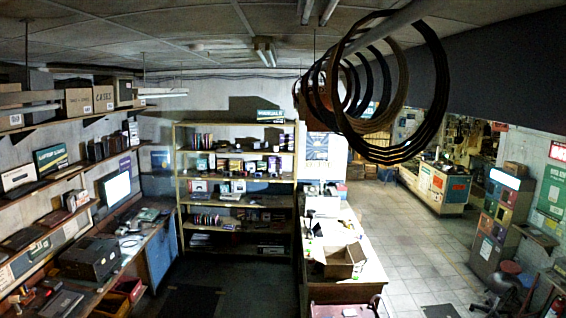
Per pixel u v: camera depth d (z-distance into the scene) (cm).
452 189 488.1
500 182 289.6
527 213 262.6
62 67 221.8
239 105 365.3
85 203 245.6
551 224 224.1
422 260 369.4
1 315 144.4
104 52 189.5
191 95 364.9
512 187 266.9
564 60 54.9
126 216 328.8
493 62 89.3
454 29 106.9
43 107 96.9
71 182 247.5
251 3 98.4
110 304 252.6
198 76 357.3
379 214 531.5
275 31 150.4
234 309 286.7
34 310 159.1
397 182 729.6
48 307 162.9
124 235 286.9
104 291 196.4
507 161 284.6
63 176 210.0
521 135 279.7
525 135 272.3
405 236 442.0
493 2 66.4
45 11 79.4
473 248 336.7
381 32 38.9
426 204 569.0
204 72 353.4
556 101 60.1
